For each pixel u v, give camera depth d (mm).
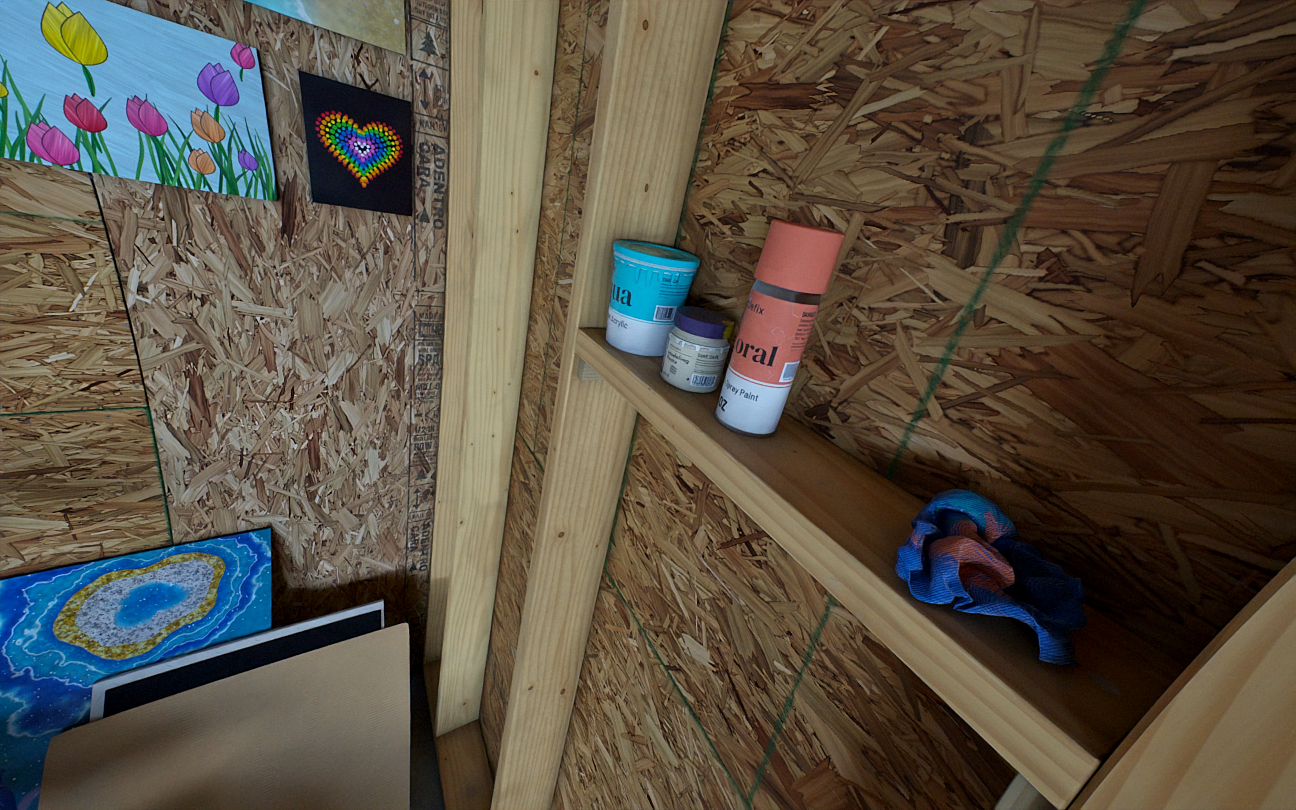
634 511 870
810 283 435
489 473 1410
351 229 1254
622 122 619
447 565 1834
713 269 667
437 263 1382
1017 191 385
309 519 1522
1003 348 395
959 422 422
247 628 1434
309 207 1197
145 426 1237
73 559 1294
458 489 1401
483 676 1767
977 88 406
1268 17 303
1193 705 230
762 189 589
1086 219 355
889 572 348
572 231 1028
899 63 455
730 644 676
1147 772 244
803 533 388
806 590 563
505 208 1122
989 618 329
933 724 459
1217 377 315
